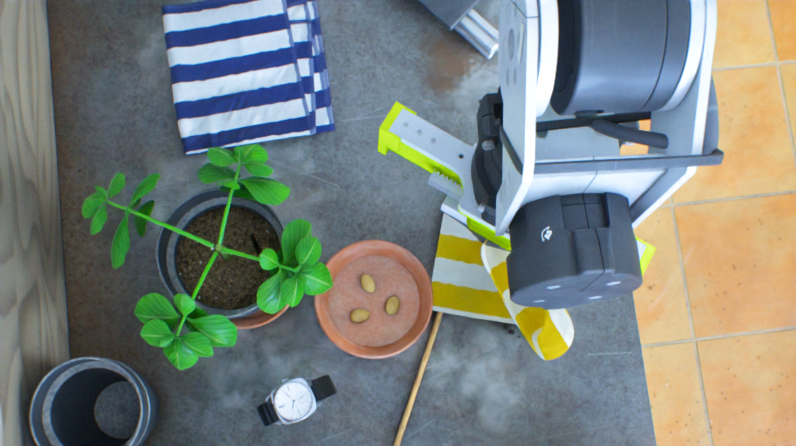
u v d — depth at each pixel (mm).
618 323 670
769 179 1600
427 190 677
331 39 691
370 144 680
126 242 518
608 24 238
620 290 318
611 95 254
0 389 520
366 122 683
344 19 694
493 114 319
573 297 326
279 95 677
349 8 696
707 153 260
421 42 695
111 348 647
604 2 237
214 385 647
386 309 651
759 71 1630
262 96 676
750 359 1550
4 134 569
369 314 654
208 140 665
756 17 1645
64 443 559
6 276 547
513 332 656
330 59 689
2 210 552
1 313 533
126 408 620
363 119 683
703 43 243
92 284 653
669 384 1536
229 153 530
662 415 1527
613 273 287
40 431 548
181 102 669
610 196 297
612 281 298
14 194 574
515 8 254
